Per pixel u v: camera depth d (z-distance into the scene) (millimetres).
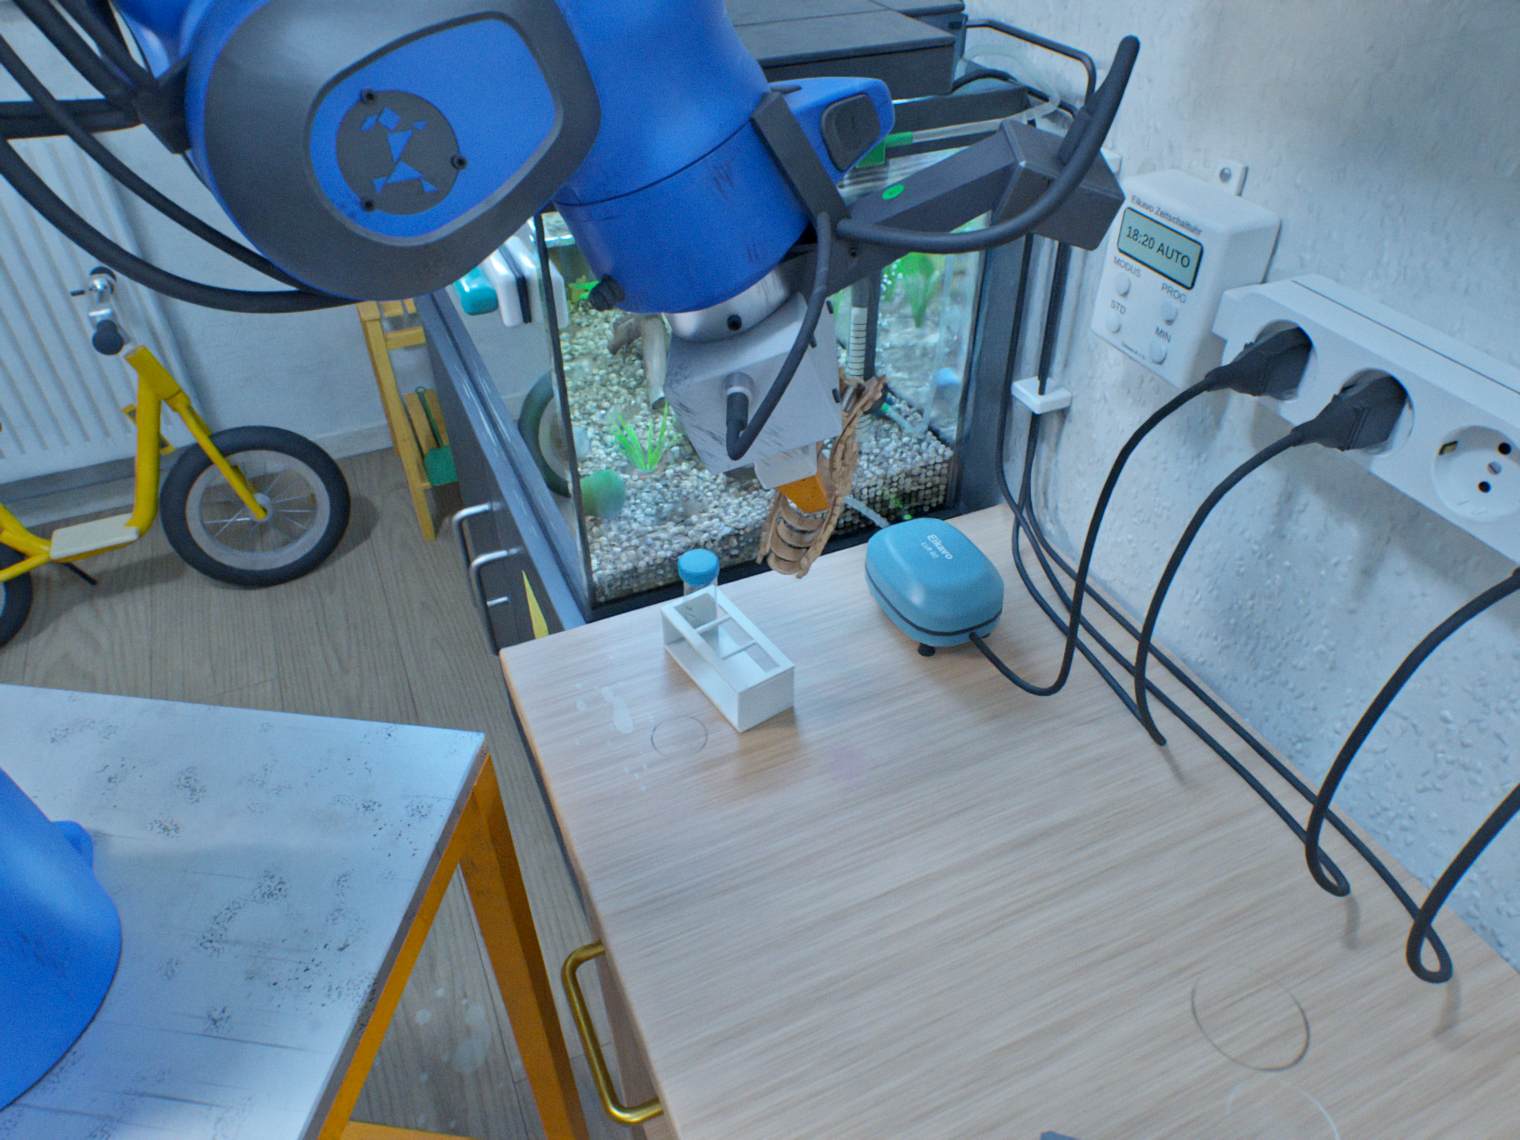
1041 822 569
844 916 525
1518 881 507
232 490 2140
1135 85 595
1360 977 499
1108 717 629
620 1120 538
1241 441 593
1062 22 635
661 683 652
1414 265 473
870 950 511
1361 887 538
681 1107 453
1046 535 795
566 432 632
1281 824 568
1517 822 499
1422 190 460
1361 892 535
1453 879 372
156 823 549
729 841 560
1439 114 445
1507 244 434
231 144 280
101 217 1706
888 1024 482
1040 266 716
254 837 542
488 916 676
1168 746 611
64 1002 455
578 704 638
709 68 337
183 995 475
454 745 590
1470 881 532
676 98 334
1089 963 505
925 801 581
